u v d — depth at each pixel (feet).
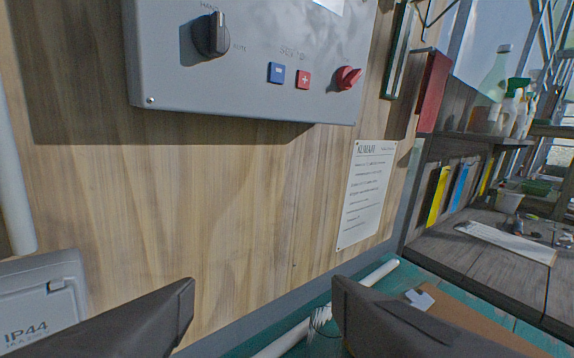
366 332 0.244
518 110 3.783
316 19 0.880
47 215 0.748
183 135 0.947
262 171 1.253
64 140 0.726
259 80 0.797
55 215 0.760
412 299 1.928
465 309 1.931
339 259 2.063
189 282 0.331
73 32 0.677
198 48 0.636
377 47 1.600
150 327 0.221
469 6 3.091
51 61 0.665
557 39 9.307
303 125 1.354
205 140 1.010
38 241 0.751
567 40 11.049
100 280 0.895
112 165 0.822
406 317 0.227
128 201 0.884
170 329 0.266
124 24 0.688
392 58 1.689
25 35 0.623
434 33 2.063
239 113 0.783
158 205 0.958
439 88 1.971
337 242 1.956
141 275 0.990
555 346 1.684
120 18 0.733
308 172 1.492
